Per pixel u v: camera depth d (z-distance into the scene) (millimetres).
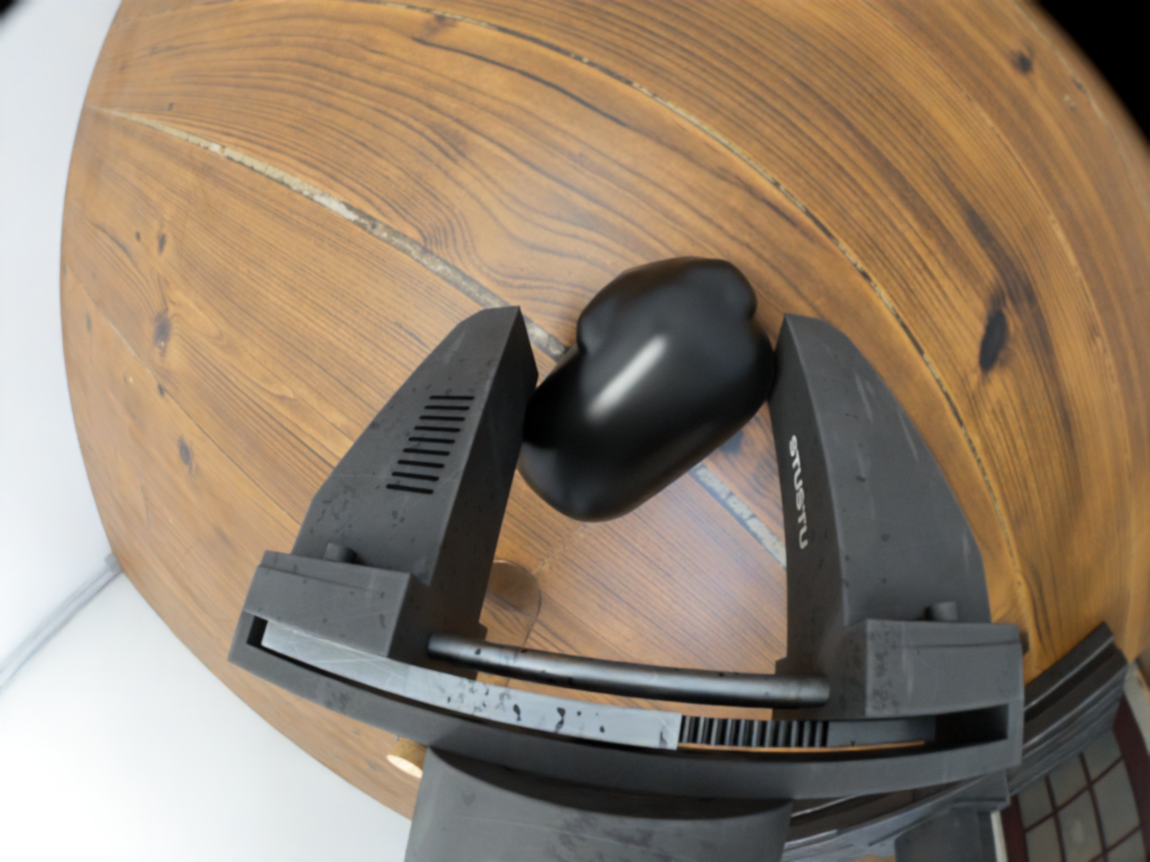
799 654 62
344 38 77
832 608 52
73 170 130
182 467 267
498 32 72
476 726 52
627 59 70
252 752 614
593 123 88
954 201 54
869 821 165
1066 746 77
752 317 74
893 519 51
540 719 52
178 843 411
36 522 353
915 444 55
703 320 72
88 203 150
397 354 155
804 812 220
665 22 58
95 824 318
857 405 61
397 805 639
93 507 486
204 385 206
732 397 77
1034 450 76
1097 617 73
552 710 53
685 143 83
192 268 160
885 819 155
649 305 75
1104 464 53
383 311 146
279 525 249
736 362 73
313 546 74
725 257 100
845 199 74
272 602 62
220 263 154
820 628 55
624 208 101
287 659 68
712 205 92
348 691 58
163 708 548
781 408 83
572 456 97
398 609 56
